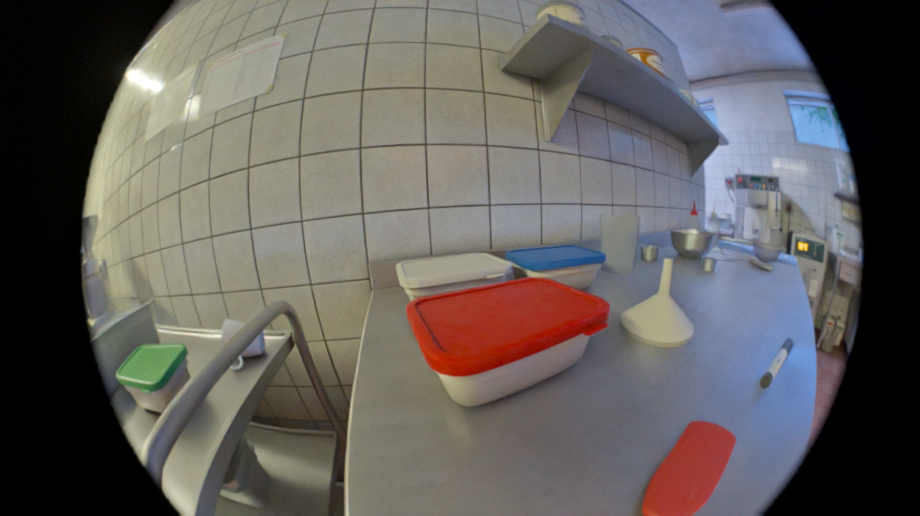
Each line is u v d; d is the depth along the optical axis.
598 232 0.716
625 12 0.627
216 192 0.358
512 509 0.087
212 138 0.320
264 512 0.139
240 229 0.402
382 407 0.182
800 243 0.612
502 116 0.557
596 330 0.184
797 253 0.654
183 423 0.053
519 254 0.477
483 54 0.508
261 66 0.325
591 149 0.658
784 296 0.203
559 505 0.084
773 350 0.116
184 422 0.056
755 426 0.056
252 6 0.216
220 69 0.262
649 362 0.206
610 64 0.422
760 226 1.042
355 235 0.503
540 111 0.586
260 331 0.251
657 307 0.257
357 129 0.461
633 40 0.662
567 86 0.486
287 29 0.317
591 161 0.665
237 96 0.321
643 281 0.463
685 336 0.219
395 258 0.541
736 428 0.072
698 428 0.094
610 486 0.087
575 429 0.147
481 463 0.127
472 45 0.494
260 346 0.302
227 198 0.375
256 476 0.198
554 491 0.096
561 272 0.410
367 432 0.150
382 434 0.151
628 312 0.302
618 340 0.263
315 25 0.346
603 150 0.674
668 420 0.123
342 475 0.588
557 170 0.631
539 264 0.390
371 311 0.398
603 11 0.590
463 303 0.247
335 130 0.445
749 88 0.925
